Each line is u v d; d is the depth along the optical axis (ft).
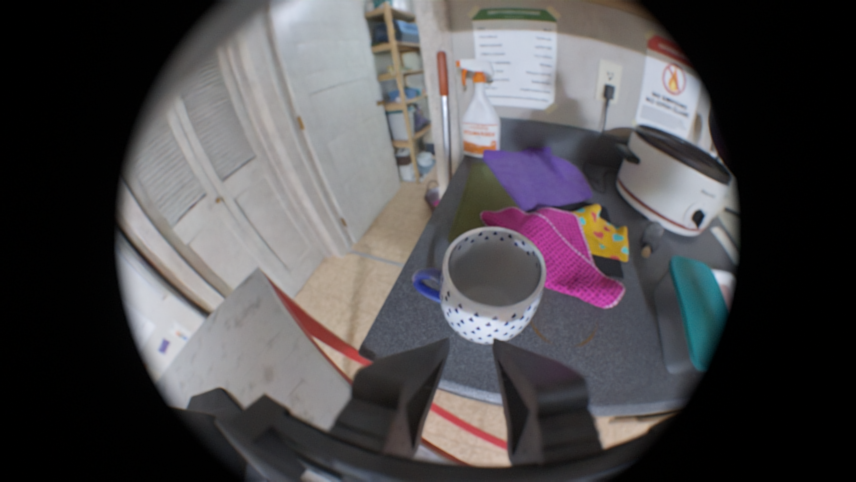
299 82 2.826
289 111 2.938
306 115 3.232
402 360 0.258
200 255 2.237
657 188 0.796
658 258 0.749
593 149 1.429
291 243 4.232
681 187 0.640
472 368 0.635
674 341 0.430
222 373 0.522
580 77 1.166
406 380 0.196
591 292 0.685
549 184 1.375
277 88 2.541
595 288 0.689
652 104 0.940
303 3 2.041
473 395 0.567
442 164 2.307
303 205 4.220
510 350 0.293
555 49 1.099
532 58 1.239
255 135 2.870
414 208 6.401
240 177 2.801
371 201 5.875
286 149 3.157
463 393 0.579
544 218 1.023
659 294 0.613
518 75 1.394
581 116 1.391
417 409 0.249
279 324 0.728
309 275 4.826
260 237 3.423
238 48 1.761
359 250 5.379
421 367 0.238
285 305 0.920
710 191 0.484
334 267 5.038
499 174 1.518
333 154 4.183
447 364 0.660
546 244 0.921
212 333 0.670
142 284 1.081
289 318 0.752
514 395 0.250
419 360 0.264
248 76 2.105
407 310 0.847
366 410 0.167
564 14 0.848
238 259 2.994
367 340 0.758
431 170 8.133
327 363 0.624
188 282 1.911
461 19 1.194
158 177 1.378
